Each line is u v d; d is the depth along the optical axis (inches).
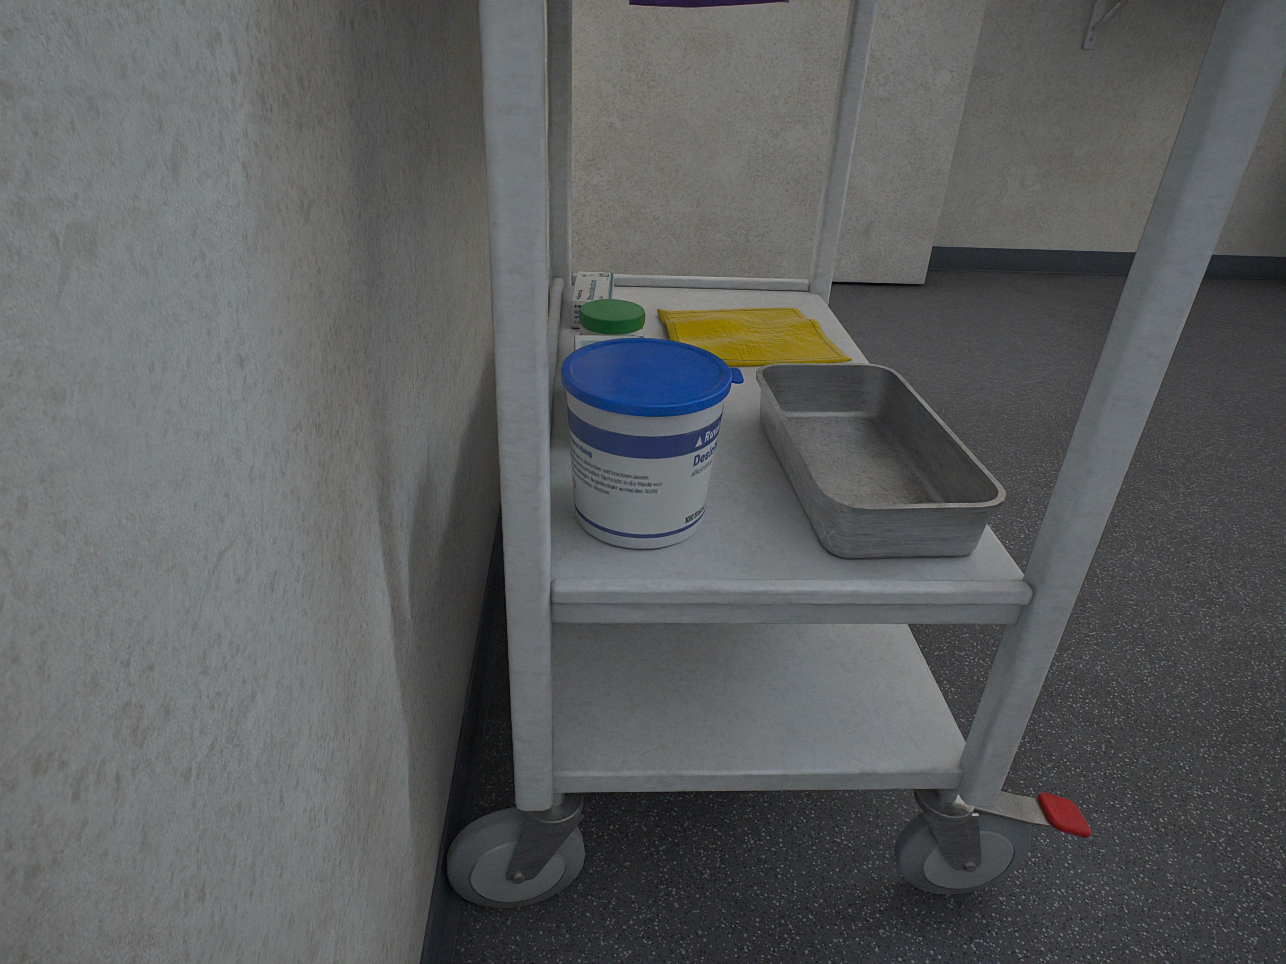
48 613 6.24
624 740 22.88
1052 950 24.34
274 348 10.70
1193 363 65.40
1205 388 61.16
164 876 8.04
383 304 16.40
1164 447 52.63
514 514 17.06
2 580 5.74
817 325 34.01
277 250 10.76
